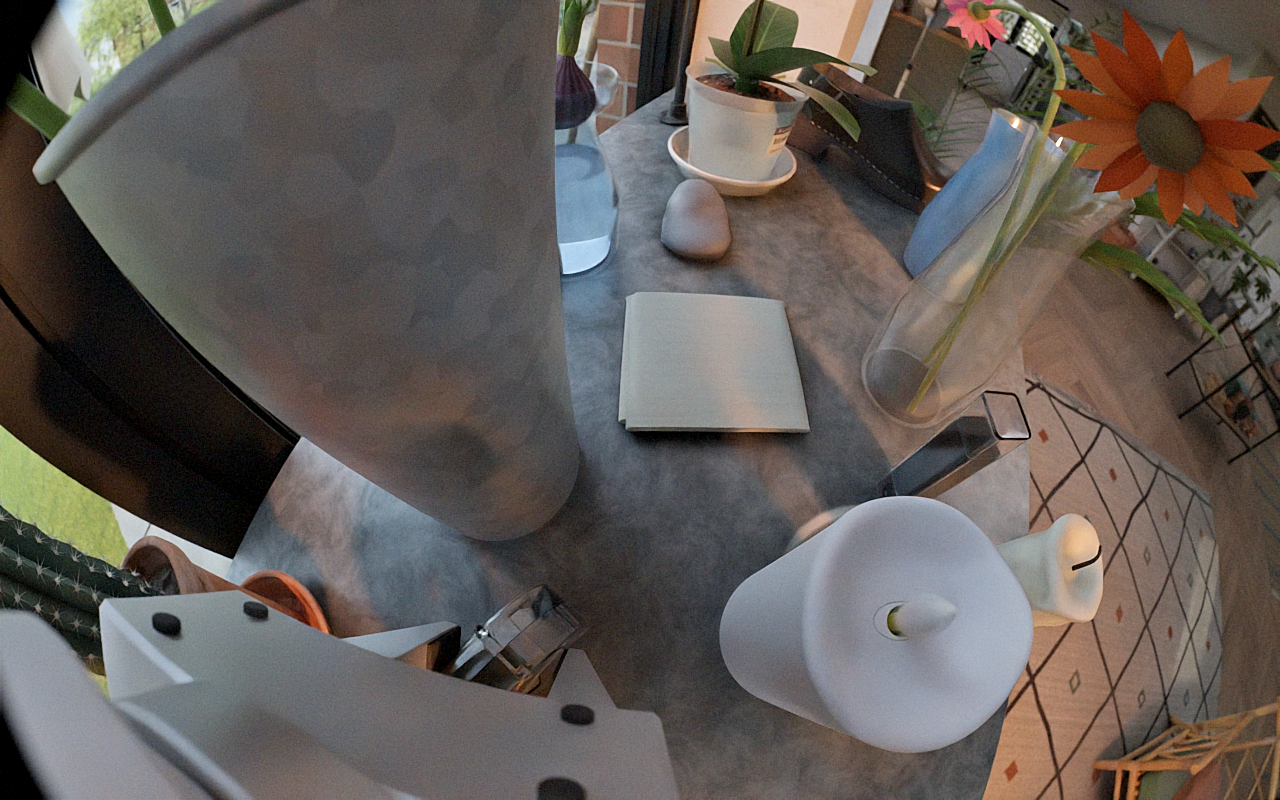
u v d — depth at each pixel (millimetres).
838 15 449
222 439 158
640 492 236
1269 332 3051
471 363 92
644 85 586
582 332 281
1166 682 1011
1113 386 1816
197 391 132
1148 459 1605
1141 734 894
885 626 116
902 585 123
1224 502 1643
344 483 199
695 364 267
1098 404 1703
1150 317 2460
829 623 99
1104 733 906
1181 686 1000
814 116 420
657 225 347
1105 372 1857
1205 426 1971
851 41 602
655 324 279
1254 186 1529
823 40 489
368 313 59
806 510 248
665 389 255
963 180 293
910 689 106
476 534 189
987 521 264
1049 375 1706
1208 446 1865
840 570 108
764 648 129
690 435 258
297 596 154
